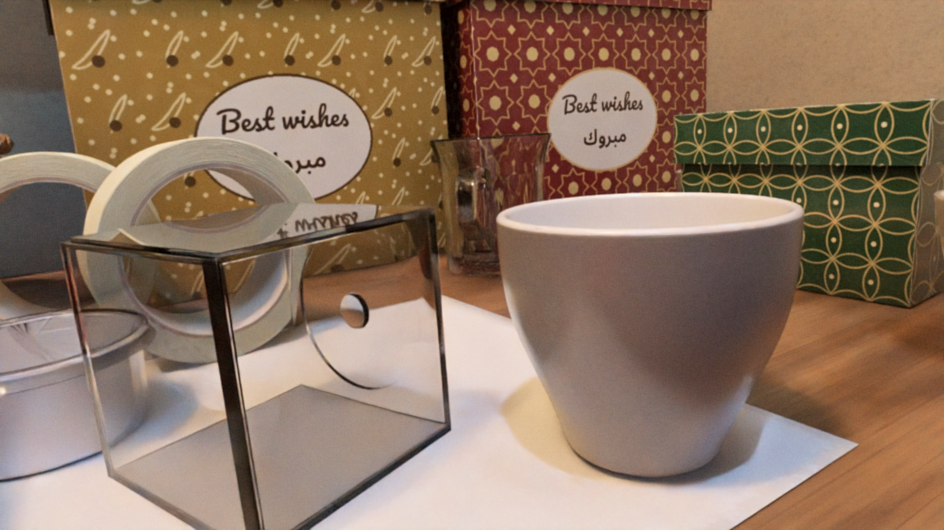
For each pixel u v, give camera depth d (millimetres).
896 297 302
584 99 539
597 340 147
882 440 182
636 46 558
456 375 253
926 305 301
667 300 138
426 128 491
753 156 348
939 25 521
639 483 169
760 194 351
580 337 149
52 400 191
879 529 143
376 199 476
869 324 281
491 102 497
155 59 380
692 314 139
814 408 205
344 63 446
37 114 562
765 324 146
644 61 565
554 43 516
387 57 464
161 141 389
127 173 257
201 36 392
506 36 494
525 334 168
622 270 139
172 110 390
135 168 258
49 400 190
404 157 484
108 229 255
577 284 145
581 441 174
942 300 307
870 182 302
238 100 410
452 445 197
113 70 369
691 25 585
